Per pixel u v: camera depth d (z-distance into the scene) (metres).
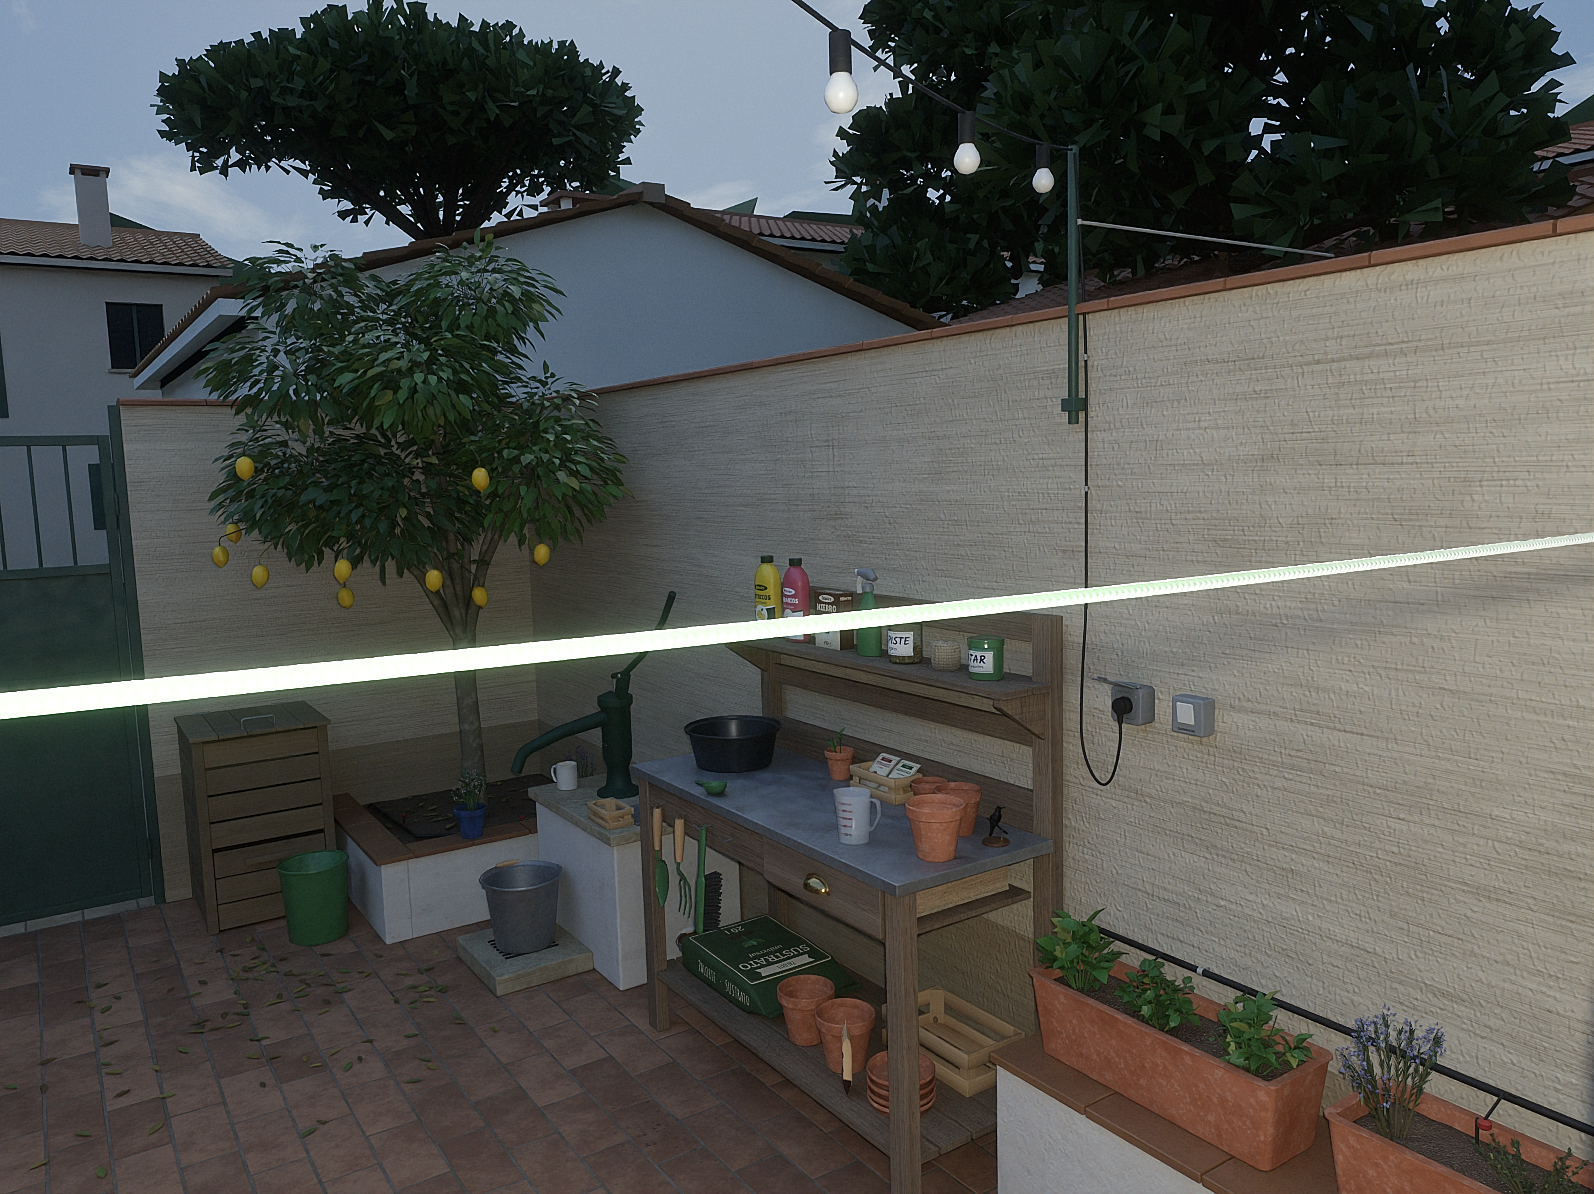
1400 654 2.087
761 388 3.786
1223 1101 2.161
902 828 2.885
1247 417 2.304
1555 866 1.902
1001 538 2.915
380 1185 2.898
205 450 4.850
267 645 5.044
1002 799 2.908
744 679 4.041
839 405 3.437
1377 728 2.135
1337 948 2.241
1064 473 2.720
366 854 4.450
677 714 4.492
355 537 4.452
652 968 3.633
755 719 3.680
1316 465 2.190
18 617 4.546
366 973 4.134
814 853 2.759
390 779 5.387
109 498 4.672
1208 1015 2.387
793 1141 3.035
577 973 4.081
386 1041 3.639
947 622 3.040
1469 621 1.982
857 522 3.413
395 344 4.521
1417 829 2.089
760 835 3.013
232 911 4.569
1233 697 2.388
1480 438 1.941
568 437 4.176
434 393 3.925
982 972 3.121
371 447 4.192
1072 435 2.690
